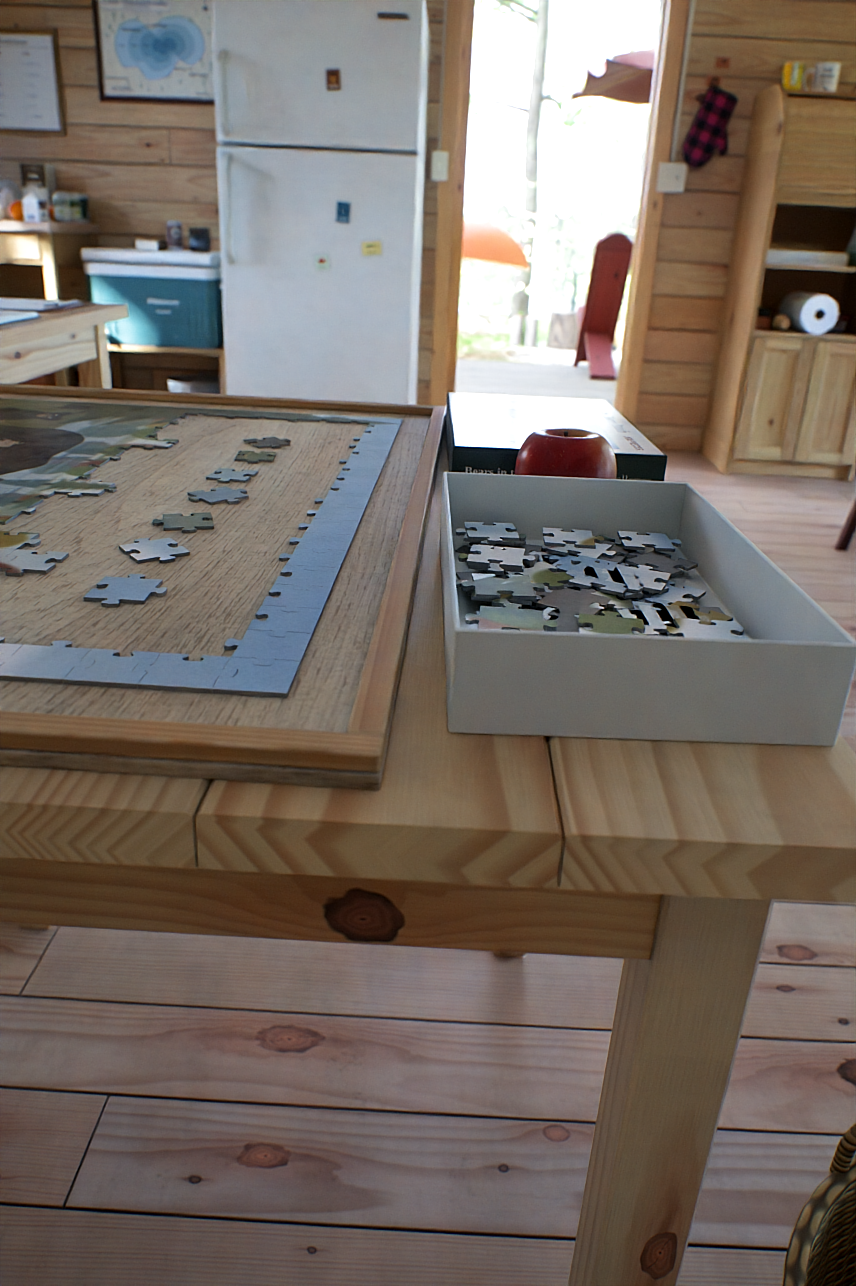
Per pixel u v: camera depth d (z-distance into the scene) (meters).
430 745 0.369
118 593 0.480
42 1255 0.866
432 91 3.910
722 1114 1.045
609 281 6.655
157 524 0.596
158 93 3.934
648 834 0.320
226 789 0.334
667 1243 0.458
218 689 0.386
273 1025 1.135
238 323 3.627
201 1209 0.916
